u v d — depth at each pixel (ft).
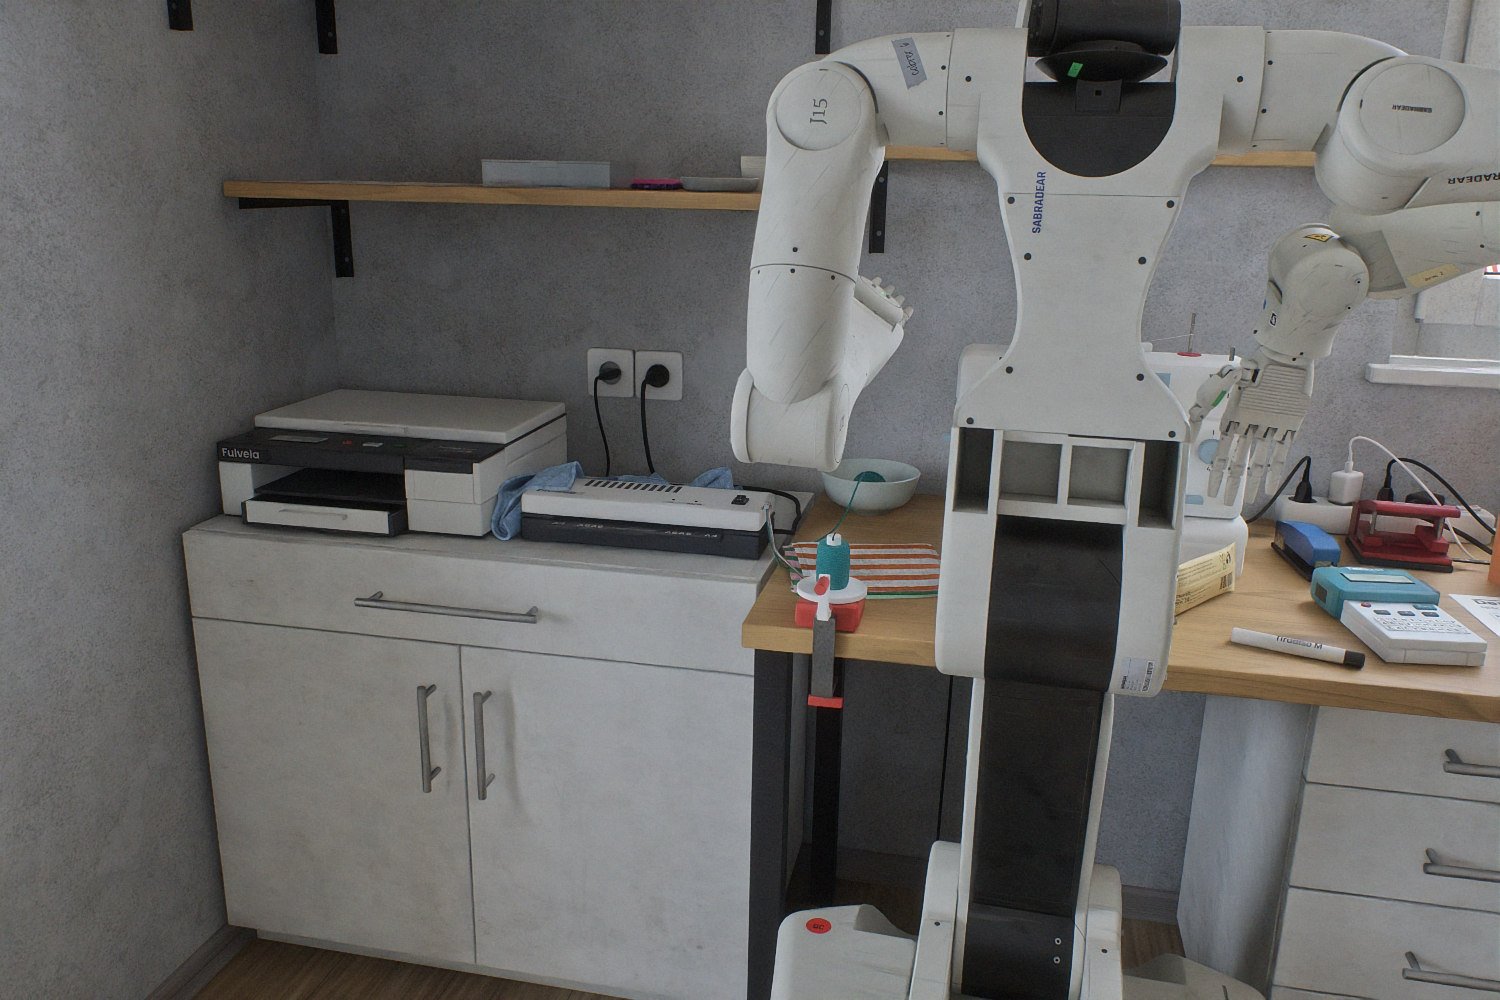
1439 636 4.071
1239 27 3.143
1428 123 2.948
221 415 5.820
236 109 5.757
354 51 6.304
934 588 4.684
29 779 4.800
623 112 6.092
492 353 6.598
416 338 6.670
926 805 6.777
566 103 6.141
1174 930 6.563
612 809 5.396
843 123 3.296
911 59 3.281
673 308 6.312
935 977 3.762
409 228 6.505
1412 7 5.243
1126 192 3.183
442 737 5.486
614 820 5.410
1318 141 3.184
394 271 6.590
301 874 5.878
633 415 6.520
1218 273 5.701
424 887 5.739
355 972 6.089
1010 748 3.680
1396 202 3.164
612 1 5.956
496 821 5.548
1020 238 3.265
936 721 6.626
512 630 5.257
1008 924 3.970
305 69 6.289
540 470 6.058
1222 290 5.717
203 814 5.916
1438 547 5.080
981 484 3.719
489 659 5.322
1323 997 4.399
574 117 6.152
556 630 5.211
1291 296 3.790
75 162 4.793
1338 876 4.263
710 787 5.258
